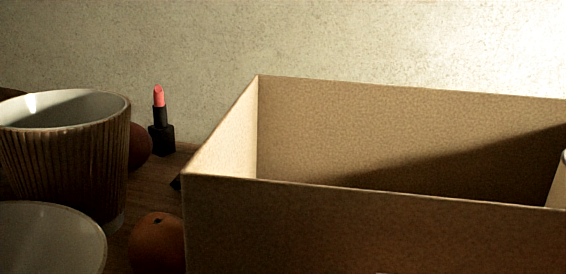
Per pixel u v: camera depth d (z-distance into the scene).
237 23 0.484
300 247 0.211
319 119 0.392
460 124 0.380
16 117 0.345
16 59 0.553
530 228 0.193
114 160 0.331
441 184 0.405
